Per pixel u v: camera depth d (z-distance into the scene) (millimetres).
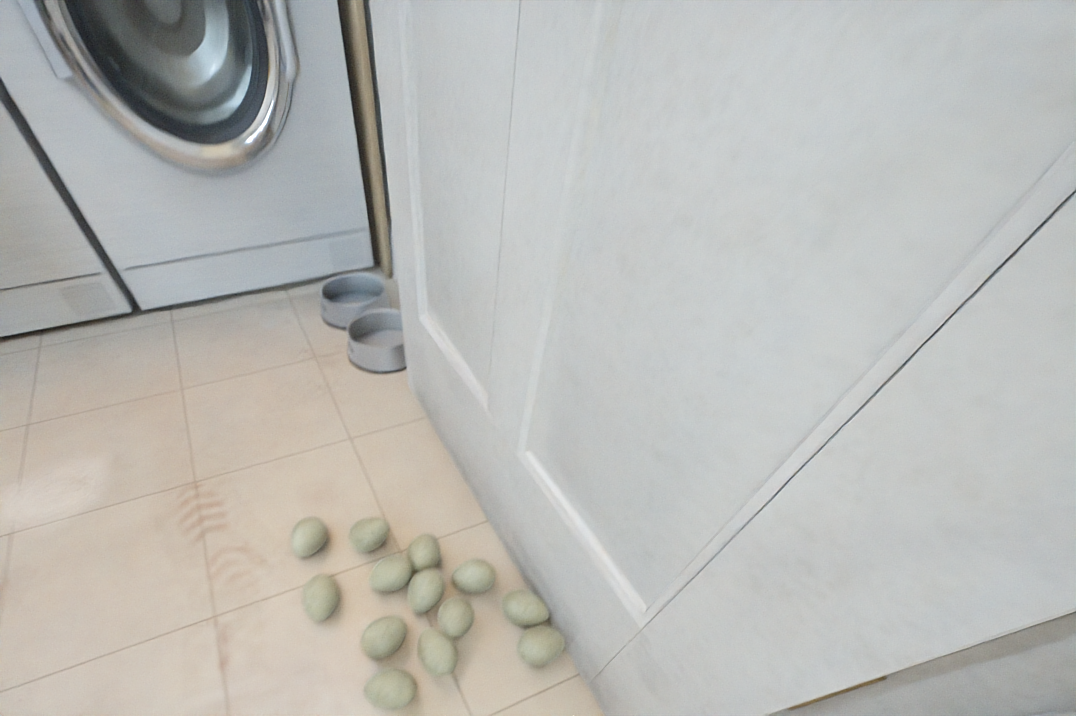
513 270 447
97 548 773
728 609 332
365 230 1244
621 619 483
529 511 617
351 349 1055
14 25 772
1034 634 209
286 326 1171
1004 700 228
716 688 376
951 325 172
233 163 992
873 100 173
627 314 329
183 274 1153
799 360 232
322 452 911
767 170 214
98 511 818
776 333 236
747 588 309
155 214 1038
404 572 695
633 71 262
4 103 845
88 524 802
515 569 758
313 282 1304
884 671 241
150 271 1120
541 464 555
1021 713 224
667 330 301
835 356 219
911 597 217
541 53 317
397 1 478
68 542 779
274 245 1185
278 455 905
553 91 319
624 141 282
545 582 651
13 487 849
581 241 356
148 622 696
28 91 831
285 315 1201
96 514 815
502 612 713
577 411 432
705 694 392
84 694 633
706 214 249
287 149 1042
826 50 181
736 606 324
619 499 417
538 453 549
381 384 1038
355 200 1176
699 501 330
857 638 249
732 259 244
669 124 251
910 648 225
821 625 266
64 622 695
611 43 273
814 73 187
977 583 192
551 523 564
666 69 242
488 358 592
